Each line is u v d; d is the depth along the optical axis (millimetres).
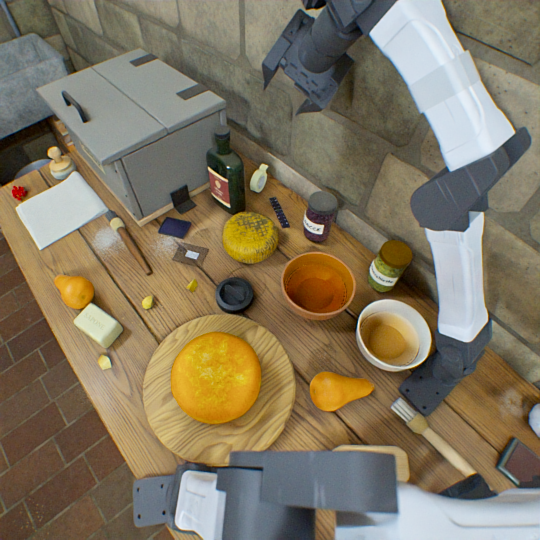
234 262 769
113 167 690
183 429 561
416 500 164
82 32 1434
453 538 161
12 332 1623
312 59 445
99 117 710
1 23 1496
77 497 1247
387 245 654
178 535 498
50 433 1372
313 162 769
